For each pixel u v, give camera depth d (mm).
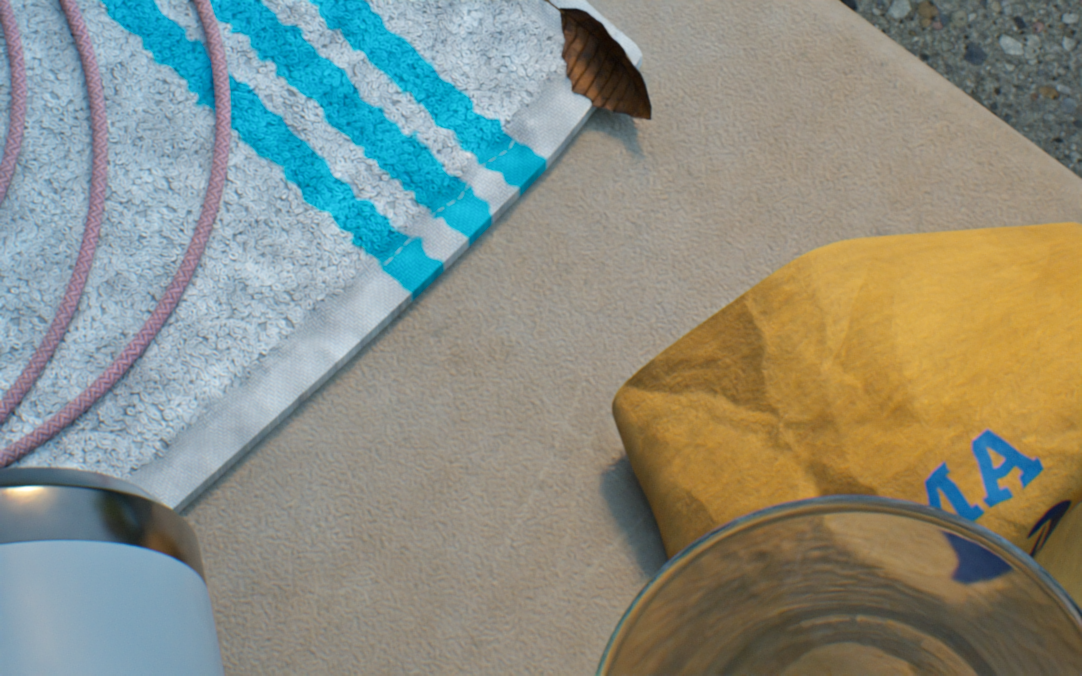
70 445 669
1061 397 615
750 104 722
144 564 582
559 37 726
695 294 695
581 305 693
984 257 660
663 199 708
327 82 719
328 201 702
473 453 674
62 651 561
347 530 663
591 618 653
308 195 703
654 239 702
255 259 694
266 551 661
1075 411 612
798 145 716
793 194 709
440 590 656
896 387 629
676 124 719
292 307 688
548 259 700
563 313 692
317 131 712
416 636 650
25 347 682
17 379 674
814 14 735
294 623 652
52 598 566
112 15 729
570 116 715
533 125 714
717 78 726
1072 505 614
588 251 701
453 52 724
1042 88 1370
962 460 614
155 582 582
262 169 707
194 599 592
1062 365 620
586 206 707
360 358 686
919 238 667
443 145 711
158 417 673
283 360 681
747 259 700
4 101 716
